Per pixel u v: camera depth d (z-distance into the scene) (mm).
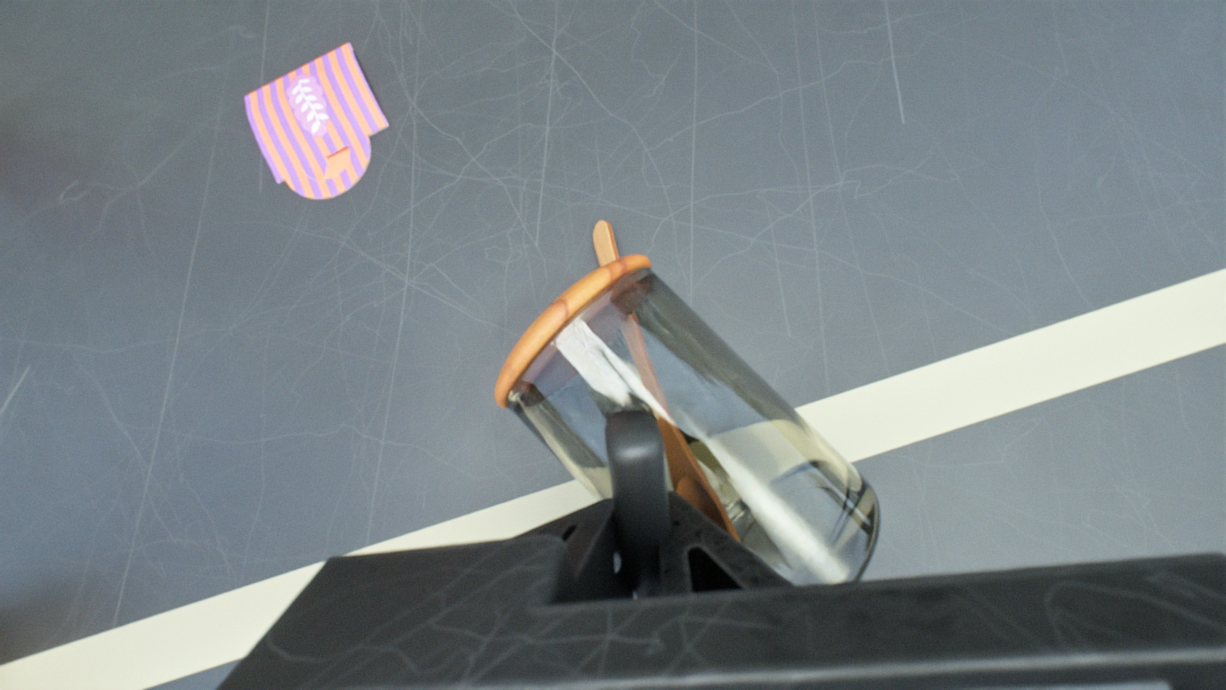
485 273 200
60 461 200
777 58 209
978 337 176
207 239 217
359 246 208
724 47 212
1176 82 189
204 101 234
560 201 204
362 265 206
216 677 175
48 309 217
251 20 242
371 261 206
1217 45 191
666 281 192
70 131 238
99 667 180
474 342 194
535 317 194
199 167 226
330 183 215
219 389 200
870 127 198
